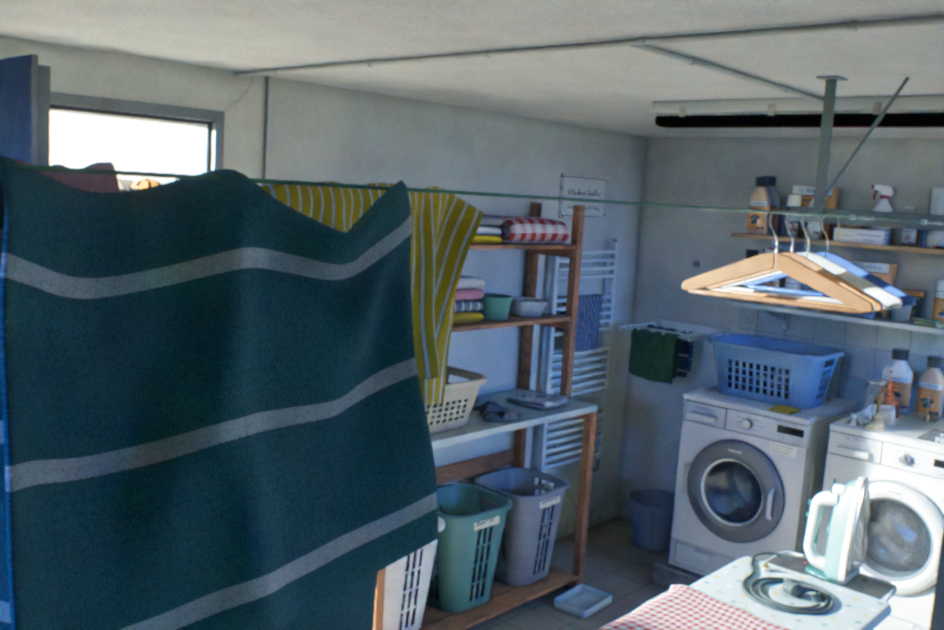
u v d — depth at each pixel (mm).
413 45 2334
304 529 858
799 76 2453
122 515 728
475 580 3810
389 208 869
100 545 716
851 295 1848
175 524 740
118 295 731
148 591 737
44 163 1685
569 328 4185
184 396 750
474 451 4275
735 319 4701
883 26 1659
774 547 3957
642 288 5073
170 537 739
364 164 3566
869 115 2752
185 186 752
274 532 814
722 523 4080
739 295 2005
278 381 822
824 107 2448
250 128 3171
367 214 859
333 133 3436
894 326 3902
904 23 1631
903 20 1631
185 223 756
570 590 4153
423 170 3801
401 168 3710
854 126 2813
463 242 1458
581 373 4830
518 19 1910
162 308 746
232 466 766
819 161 2466
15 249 628
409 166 3741
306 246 805
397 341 915
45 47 2632
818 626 2044
